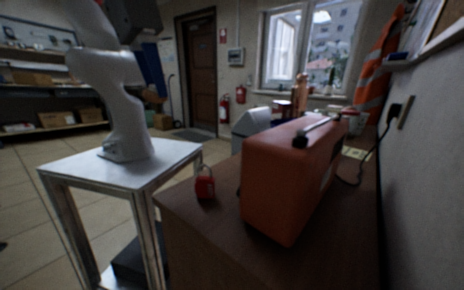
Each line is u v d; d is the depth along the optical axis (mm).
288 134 279
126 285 839
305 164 205
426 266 177
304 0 1915
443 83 275
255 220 280
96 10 613
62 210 666
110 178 558
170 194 384
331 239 287
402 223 259
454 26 238
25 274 1041
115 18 338
